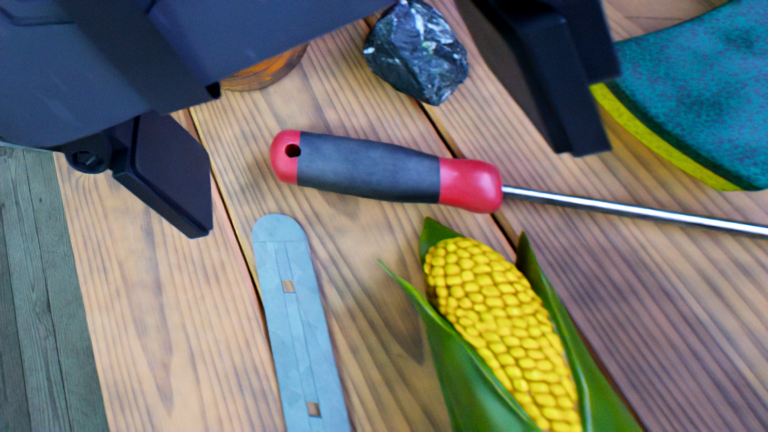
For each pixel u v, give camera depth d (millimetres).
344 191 240
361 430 225
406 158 226
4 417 1276
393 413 220
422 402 216
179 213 123
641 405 181
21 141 93
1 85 82
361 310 239
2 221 1488
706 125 175
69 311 1259
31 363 1278
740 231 174
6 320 1366
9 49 74
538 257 208
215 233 290
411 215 238
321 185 243
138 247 316
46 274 1335
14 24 71
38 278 1346
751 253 177
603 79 80
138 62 68
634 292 190
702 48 181
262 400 251
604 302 194
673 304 183
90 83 76
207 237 292
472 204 210
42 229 1389
